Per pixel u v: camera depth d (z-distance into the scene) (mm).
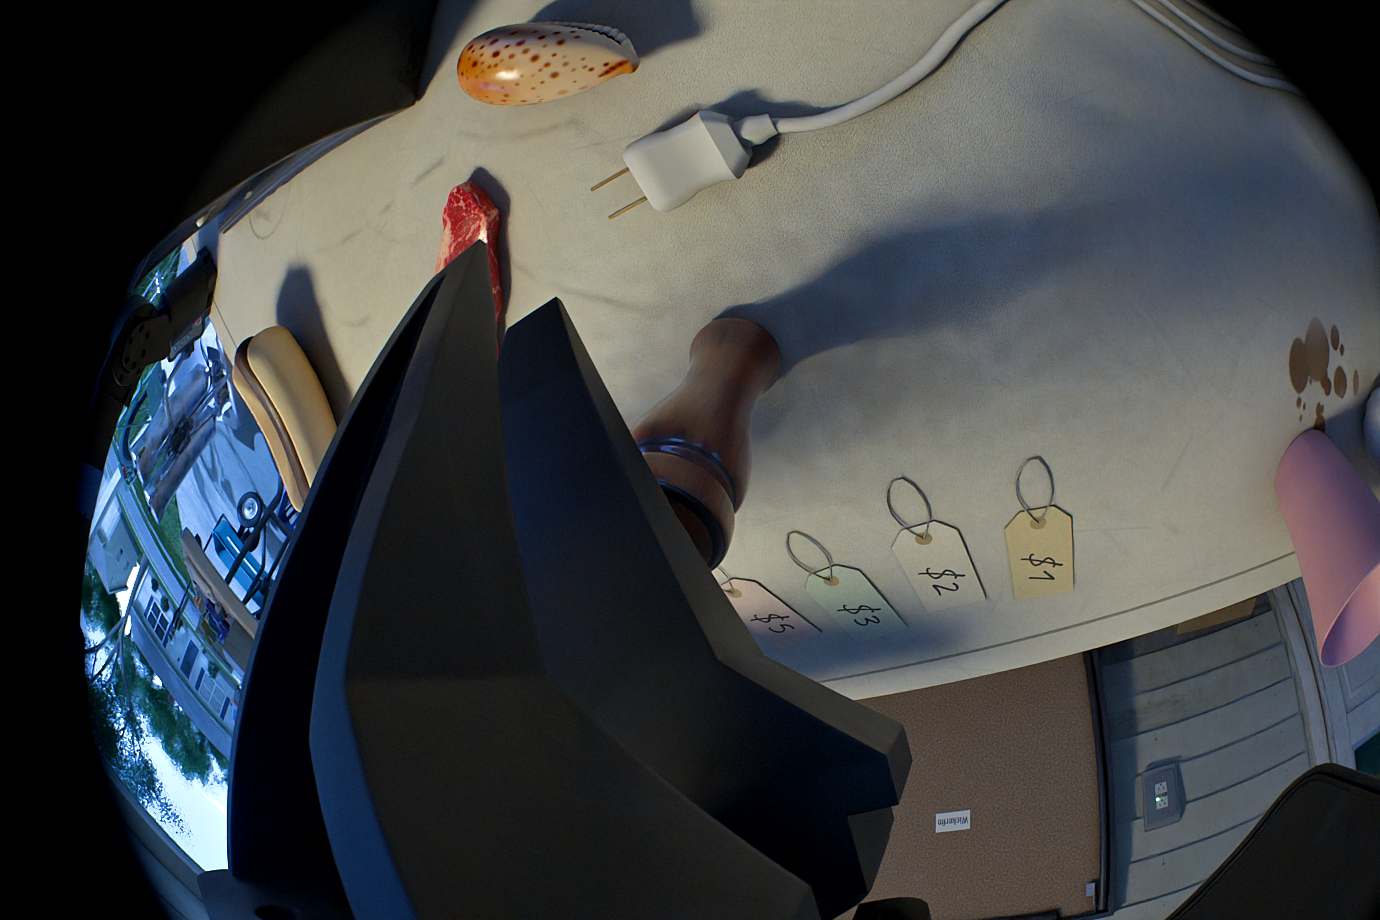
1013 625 284
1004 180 128
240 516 1518
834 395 203
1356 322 87
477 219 148
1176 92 69
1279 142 51
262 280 158
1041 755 1186
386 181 134
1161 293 138
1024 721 1259
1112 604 258
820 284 170
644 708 64
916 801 1308
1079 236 134
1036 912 965
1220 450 175
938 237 149
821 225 154
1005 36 83
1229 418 163
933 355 183
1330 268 80
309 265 160
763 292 175
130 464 680
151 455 525
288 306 178
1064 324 161
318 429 216
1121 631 273
